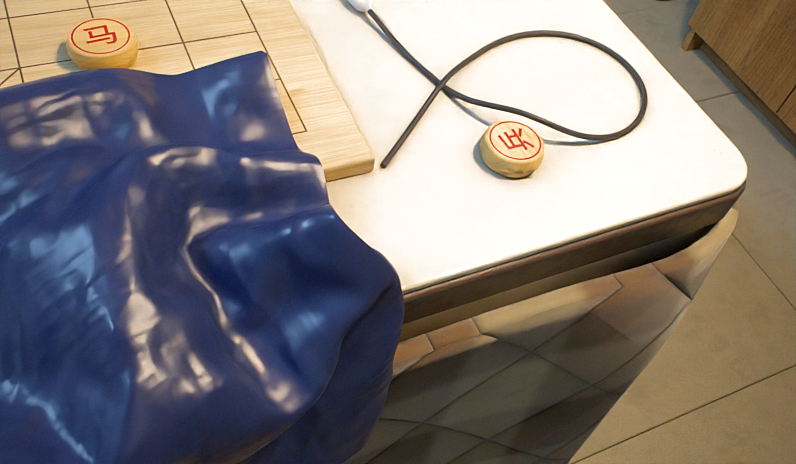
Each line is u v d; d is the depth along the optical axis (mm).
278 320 356
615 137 482
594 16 566
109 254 320
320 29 508
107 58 425
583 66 527
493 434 575
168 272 344
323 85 457
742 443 1180
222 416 322
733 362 1271
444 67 503
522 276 433
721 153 493
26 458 290
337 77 481
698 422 1190
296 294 353
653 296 487
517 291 462
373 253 344
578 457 1123
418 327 441
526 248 419
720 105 1693
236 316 353
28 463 289
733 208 521
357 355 379
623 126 494
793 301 1373
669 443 1160
